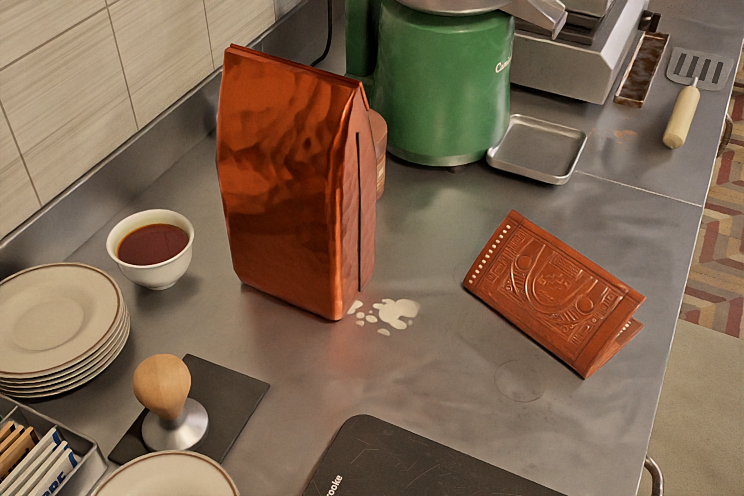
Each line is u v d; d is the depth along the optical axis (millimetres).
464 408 651
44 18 663
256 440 625
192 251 747
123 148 809
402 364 686
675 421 1693
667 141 933
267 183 625
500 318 729
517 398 660
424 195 867
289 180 612
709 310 1945
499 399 659
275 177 617
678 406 1723
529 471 608
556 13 795
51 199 741
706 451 1638
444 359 691
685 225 835
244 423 632
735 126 2578
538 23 780
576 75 975
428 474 585
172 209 842
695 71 1081
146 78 815
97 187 789
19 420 611
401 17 796
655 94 1037
